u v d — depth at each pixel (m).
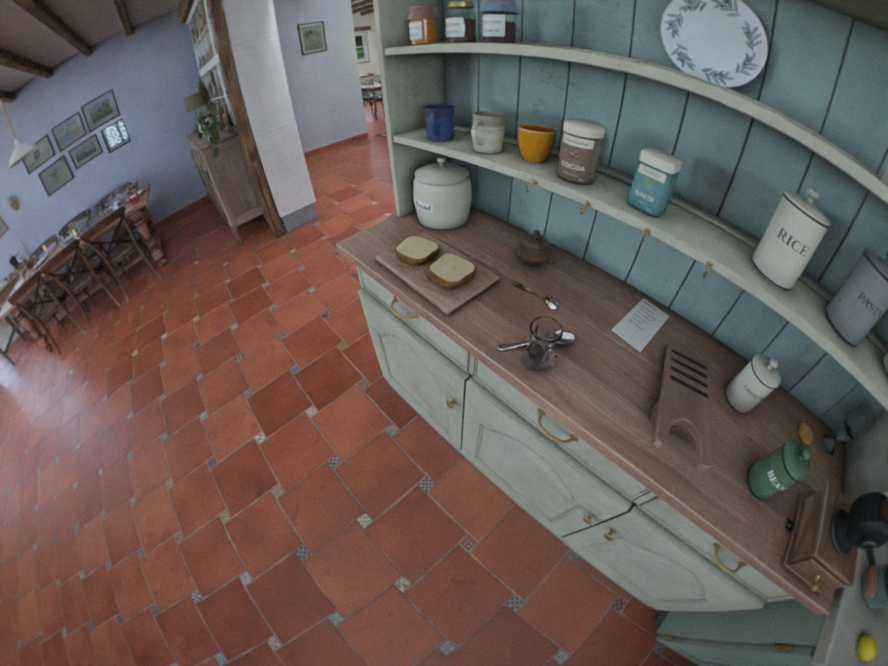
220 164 2.224
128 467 1.262
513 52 0.483
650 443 0.520
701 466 0.402
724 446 0.486
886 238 0.209
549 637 0.832
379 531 1.177
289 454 1.413
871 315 0.219
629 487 0.600
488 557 1.090
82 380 1.668
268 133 2.169
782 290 0.373
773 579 0.279
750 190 0.448
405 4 0.631
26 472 1.004
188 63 2.499
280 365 1.787
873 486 0.219
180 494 1.212
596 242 0.843
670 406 0.501
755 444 0.472
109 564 0.837
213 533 1.104
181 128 2.962
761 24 0.221
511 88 0.747
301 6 2.962
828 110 0.218
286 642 0.810
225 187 2.371
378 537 1.159
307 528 1.172
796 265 0.331
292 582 1.001
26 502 0.852
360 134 4.985
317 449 1.435
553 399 0.605
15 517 0.732
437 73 0.849
